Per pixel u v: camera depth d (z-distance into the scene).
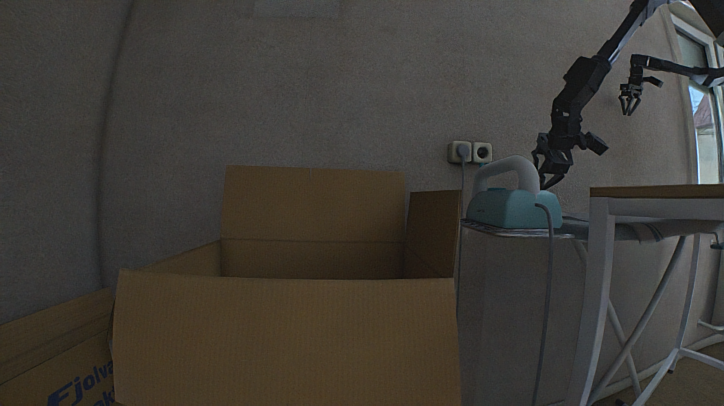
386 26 0.777
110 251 0.674
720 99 1.062
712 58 1.070
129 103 0.693
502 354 0.784
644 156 0.863
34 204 0.416
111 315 0.313
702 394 0.654
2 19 0.349
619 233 0.358
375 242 0.708
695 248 0.716
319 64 0.754
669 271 0.561
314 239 0.685
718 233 0.927
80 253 0.588
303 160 0.742
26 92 0.380
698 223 0.376
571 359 0.810
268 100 0.737
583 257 0.557
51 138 0.466
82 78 0.555
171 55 0.710
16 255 0.372
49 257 0.455
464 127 0.791
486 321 0.781
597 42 0.856
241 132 0.727
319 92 0.752
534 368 0.794
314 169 0.703
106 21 0.594
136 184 0.691
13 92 0.361
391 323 0.345
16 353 0.313
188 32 0.717
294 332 0.323
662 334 0.865
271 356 0.307
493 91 0.804
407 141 0.773
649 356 0.855
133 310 0.295
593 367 0.306
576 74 0.435
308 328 0.327
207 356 0.293
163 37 0.708
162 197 0.699
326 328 0.331
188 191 0.708
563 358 0.806
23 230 0.386
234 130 0.726
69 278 0.525
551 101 0.824
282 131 0.739
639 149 0.861
